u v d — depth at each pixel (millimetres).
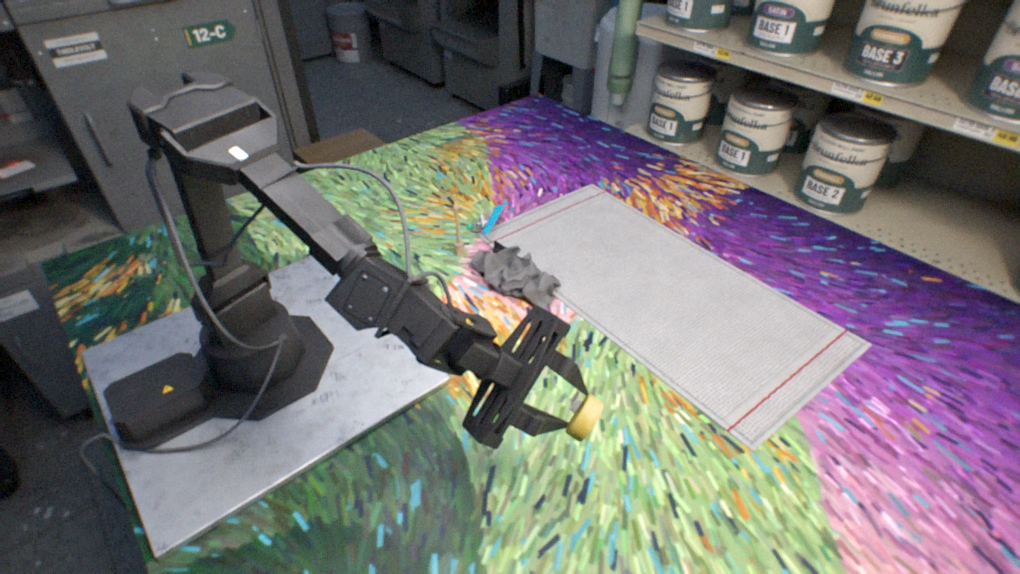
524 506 703
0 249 1537
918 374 864
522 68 3213
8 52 1517
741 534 675
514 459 754
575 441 775
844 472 738
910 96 1153
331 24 4121
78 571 1453
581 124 1542
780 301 987
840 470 740
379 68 4224
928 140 1507
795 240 1130
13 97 1569
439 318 499
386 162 1382
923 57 1150
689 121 1634
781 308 973
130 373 852
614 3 2679
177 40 1432
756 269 1060
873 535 674
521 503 706
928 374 864
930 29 1114
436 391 842
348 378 843
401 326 506
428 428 792
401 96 3816
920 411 811
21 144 1588
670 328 937
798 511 697
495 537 674
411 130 3417
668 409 815
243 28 1513
